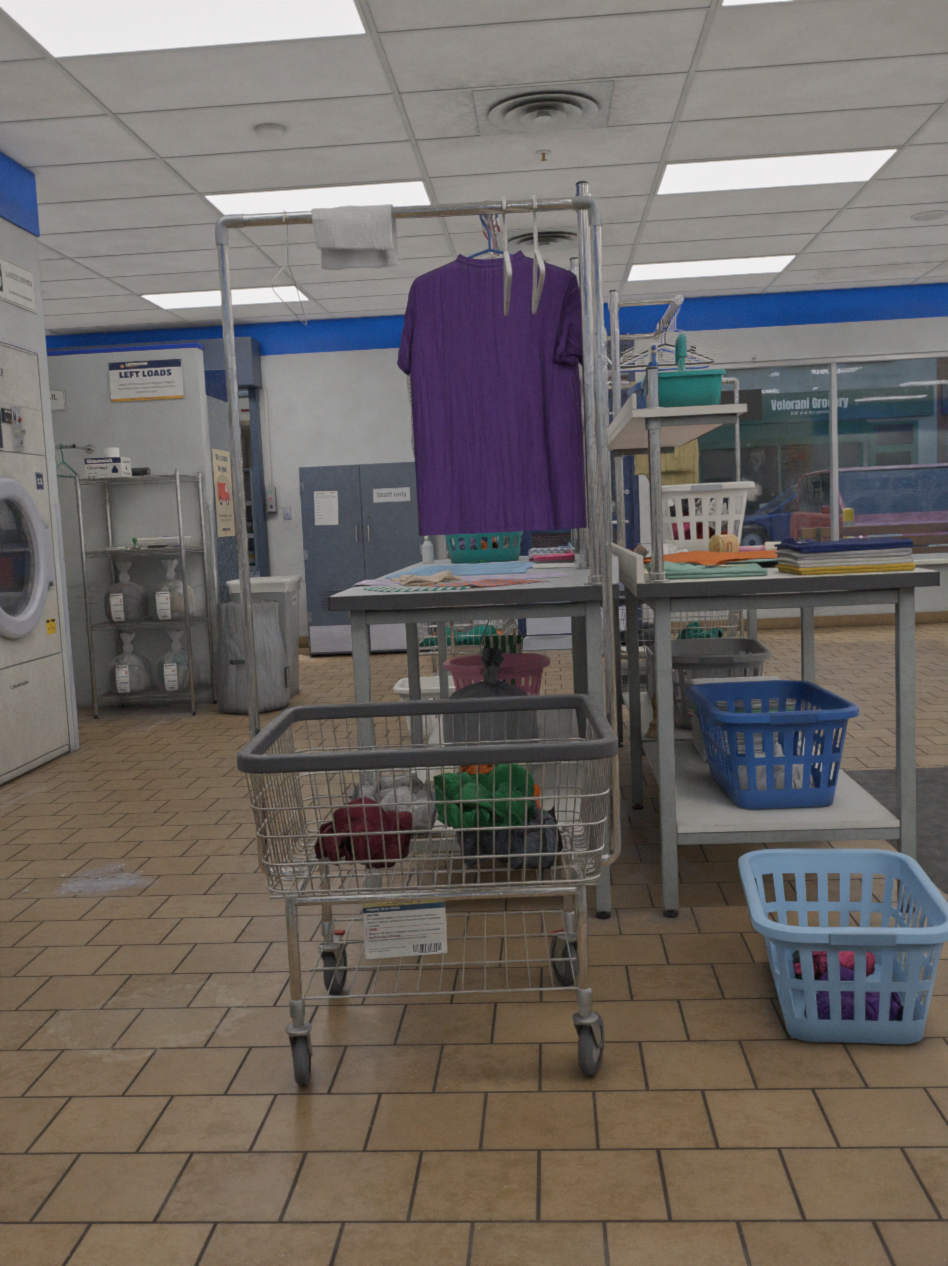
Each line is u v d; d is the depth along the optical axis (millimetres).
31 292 5597
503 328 2997
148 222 6656
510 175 6065
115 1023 2589
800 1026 2339
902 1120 2034
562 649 9297
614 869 3534
